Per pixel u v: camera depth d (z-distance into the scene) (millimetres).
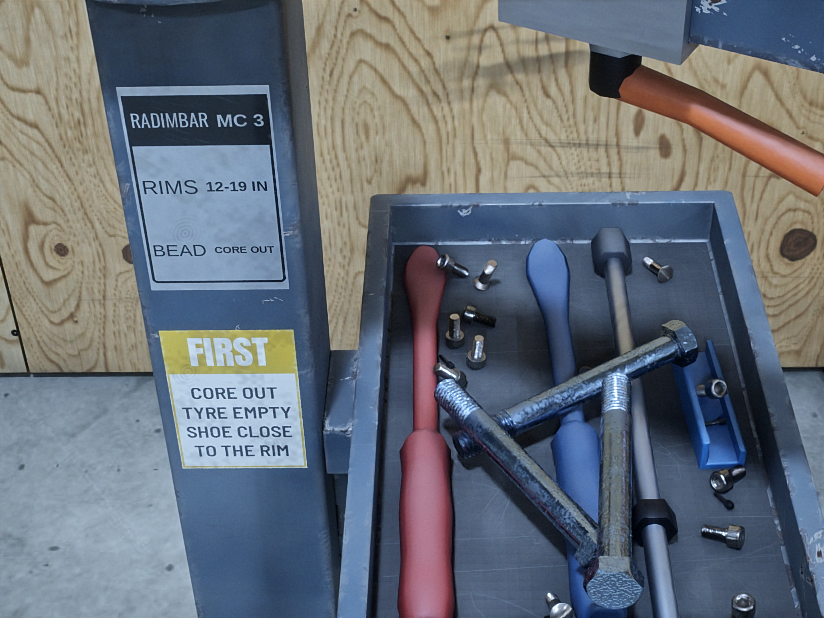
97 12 541
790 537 638
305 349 642
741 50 442
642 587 563
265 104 564
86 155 1397
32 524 1408
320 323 680
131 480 1452
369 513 634
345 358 722
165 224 600
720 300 793
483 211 829
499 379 745
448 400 681
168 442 679
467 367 753
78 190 1422
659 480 684
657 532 636
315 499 700
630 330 750
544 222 833
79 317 1522
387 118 1364
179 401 661
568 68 1328
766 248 1449
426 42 1314
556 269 810
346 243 1455
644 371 707
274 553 724
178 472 690
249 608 751
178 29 545
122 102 564
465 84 1340
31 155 1398
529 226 835
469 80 1337
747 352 729
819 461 1447
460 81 1338
